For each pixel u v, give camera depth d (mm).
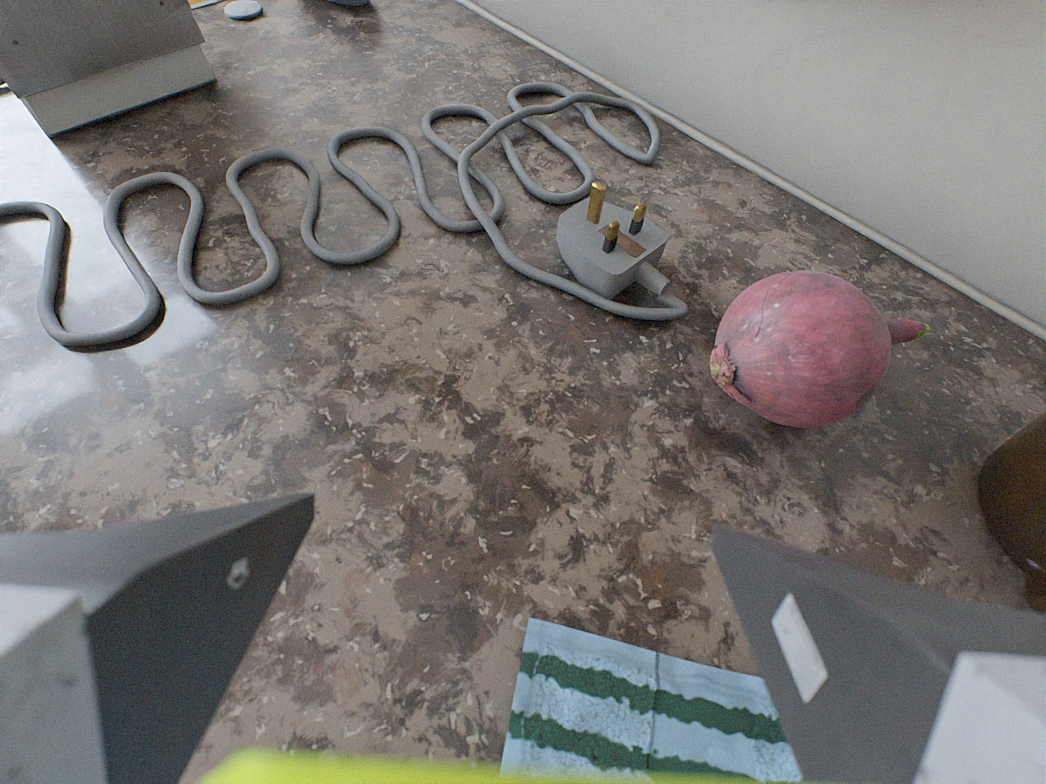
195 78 386
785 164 363
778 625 87
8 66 312
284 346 276
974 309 315
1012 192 283
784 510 241
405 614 210
